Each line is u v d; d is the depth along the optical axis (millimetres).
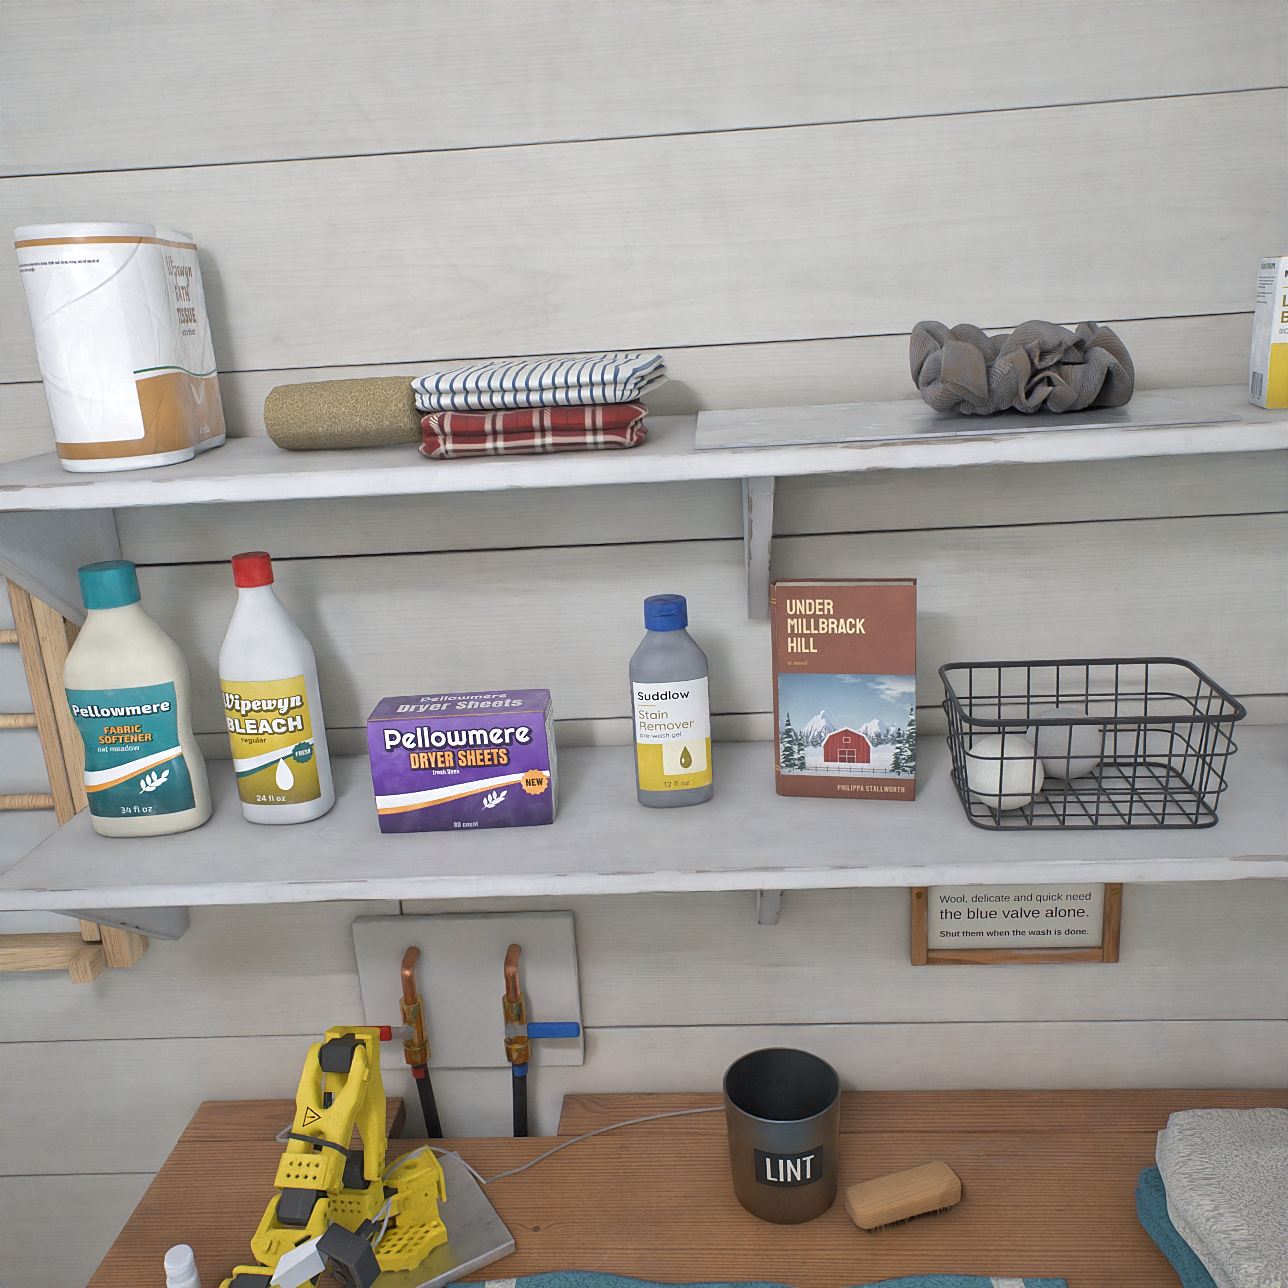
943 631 1261
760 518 1017
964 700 1282
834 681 1110
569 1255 1207
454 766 1105
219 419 1147
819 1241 1206
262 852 1104
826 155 1134
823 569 1249
